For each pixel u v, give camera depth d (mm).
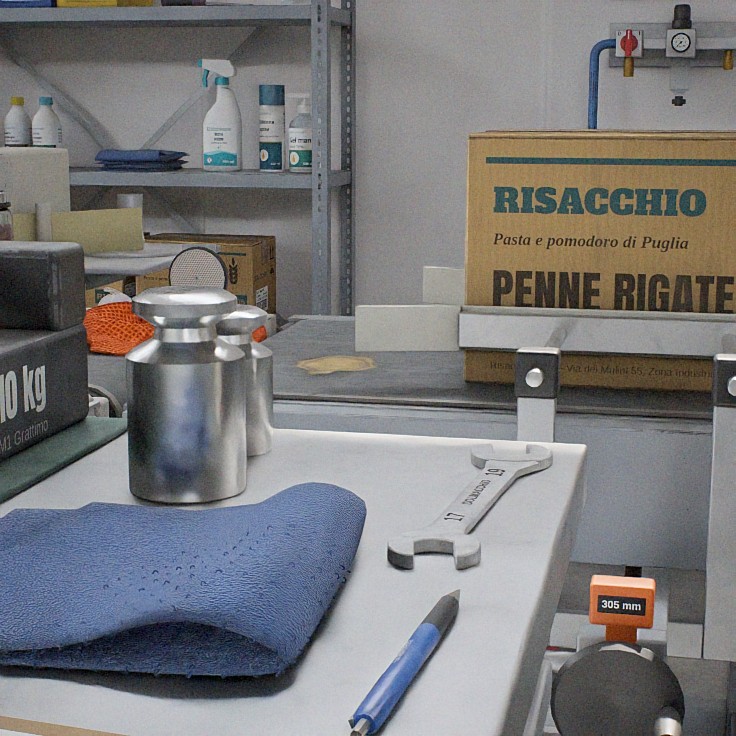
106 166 3475
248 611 501
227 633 528
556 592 658
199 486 717
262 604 508
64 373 848
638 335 1390
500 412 1344
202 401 709
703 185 1378
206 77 3462
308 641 534
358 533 623
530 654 546
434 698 483
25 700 480
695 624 1207
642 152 1384
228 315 723
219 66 3438
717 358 1160
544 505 717
